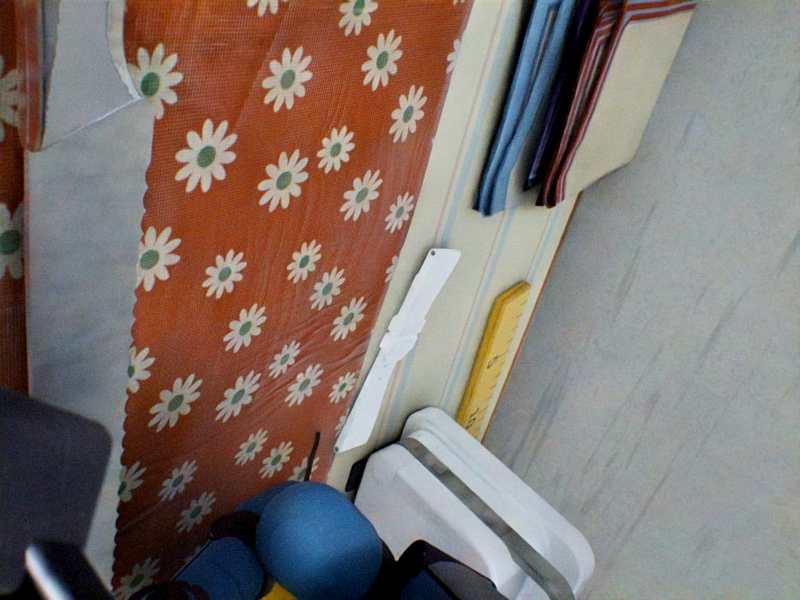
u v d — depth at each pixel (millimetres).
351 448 411
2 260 186
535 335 597
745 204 469
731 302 494
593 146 371
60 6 145
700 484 551
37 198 163
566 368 590
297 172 255
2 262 186
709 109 464
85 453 80
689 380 530
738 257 482
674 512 572
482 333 475
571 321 573
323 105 247
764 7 429
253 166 237
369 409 390
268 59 219
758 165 457
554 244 493
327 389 351
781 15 425
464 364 479
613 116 368
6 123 169
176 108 203
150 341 242
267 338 292
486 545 375
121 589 304
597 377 575
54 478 76
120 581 300
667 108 479
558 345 587
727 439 527
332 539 147
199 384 274
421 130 300
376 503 421
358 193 287
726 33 445
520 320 519
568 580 388
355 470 425
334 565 147
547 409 614
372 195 296
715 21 446
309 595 151
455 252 367
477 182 363
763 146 452
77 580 77
